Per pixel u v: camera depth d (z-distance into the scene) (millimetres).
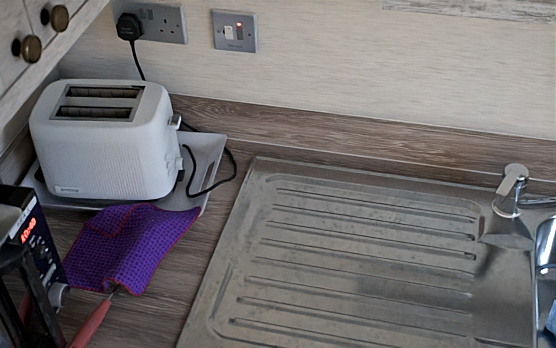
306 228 1327
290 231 1326
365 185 1402
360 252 1285
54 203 1384
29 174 1402
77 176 1326
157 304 1203
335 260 1272
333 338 1147
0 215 968
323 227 1332
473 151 1393
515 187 1283
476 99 1335
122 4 1366
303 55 1360
